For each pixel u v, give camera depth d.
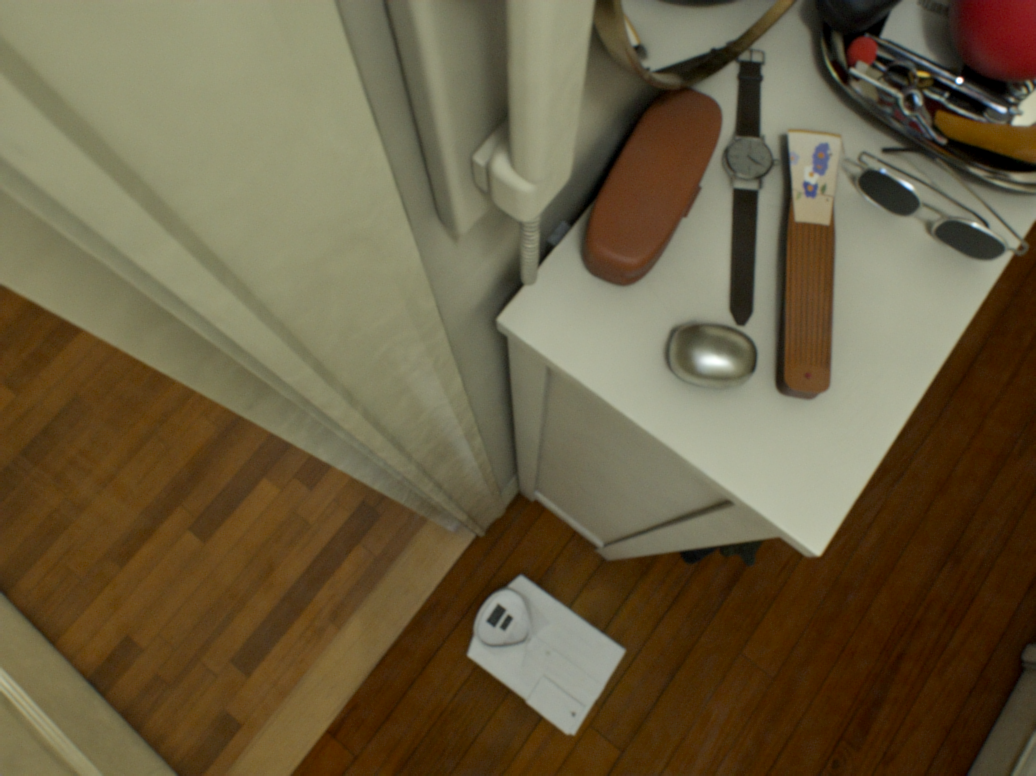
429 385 0.503
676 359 0.494
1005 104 0.562
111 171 0.169
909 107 0.570
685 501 0.699
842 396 0.512
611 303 0.531
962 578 1.692
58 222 0.183
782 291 0.533
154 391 1.814
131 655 1.644
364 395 0.420
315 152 0.225
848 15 0.550
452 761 1.586
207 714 1.611
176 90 0.172
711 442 0.503
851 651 1.648
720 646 1.651
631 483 0.800
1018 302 1.882
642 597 1.680
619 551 1.377
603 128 0.527
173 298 0.239
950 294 0.533
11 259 0.234
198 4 0.160
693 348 0.487
